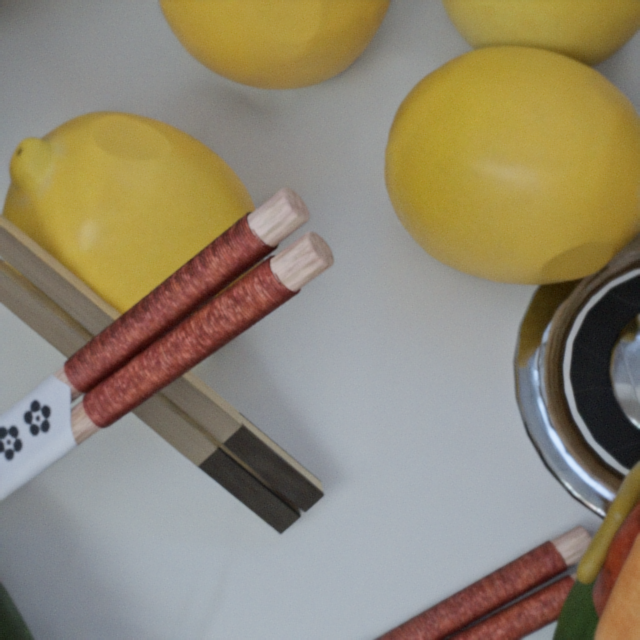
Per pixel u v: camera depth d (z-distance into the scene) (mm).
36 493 448
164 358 340
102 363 348
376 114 487
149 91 489
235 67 449
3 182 478
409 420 456
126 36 495
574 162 417
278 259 329
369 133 485
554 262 430
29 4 498
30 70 490
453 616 429
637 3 451
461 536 445
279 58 444
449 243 435
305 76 457
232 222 421
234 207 424
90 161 408
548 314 465
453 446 453
